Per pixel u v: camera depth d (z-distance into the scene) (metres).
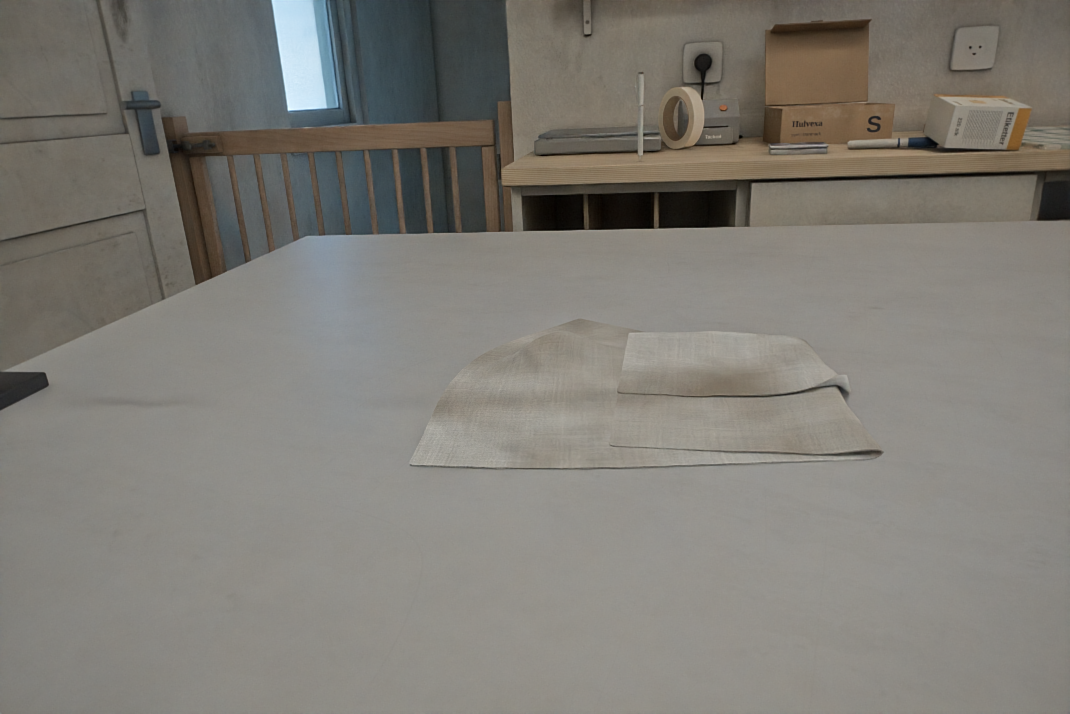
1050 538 0.321
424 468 0.408
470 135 1.752
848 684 0.249
